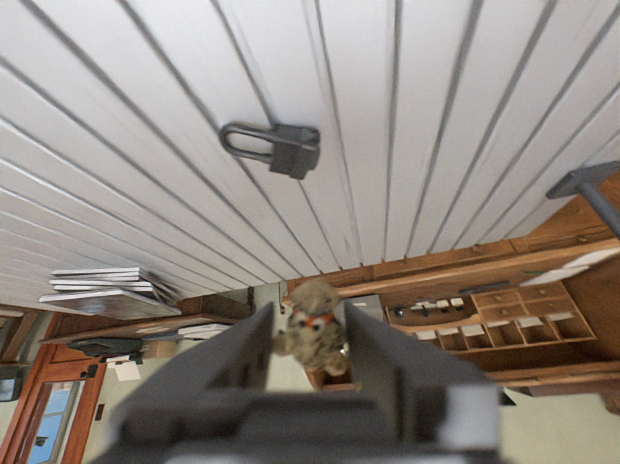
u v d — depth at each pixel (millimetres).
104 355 1559
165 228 362
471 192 348
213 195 303
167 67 171
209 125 215
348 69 183
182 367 62
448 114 229
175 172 262
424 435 52
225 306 1394
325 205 345
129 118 201
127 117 200
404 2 149
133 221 338
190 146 233
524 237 761
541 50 181
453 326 1050
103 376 1979
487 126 243
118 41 154
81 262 440
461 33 167
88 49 156
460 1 151
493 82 201
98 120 200
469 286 941
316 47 177
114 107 192
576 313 942
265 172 274
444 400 52
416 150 264
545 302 980
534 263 729
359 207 358
